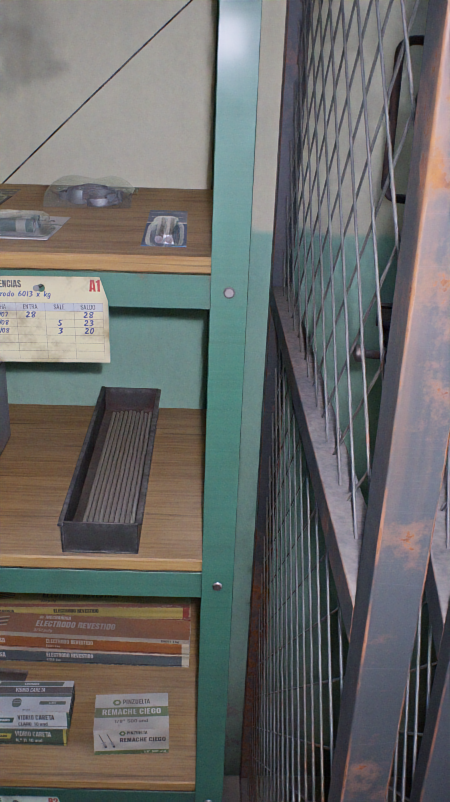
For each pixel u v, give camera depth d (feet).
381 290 3.919
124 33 3.438
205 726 3.209
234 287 2.475
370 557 1.450
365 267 3.871
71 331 2.502
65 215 2.997
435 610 1.754
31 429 3.836
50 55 3.470
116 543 2.897
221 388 2.611
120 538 2.888
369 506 1.472
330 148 3.644
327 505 1.960
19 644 3.981
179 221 2.941
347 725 1.611
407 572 1.421
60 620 4.080
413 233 1.209
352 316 3.971
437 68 1.096
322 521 2.026
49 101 3.548
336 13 3.414
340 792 1.659
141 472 3.435
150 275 2.467
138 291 2.487
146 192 3.543
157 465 3.550
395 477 1.342
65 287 2.444
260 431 4.221
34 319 2.484
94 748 3.457
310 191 2.784
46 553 2.902
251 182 2.347
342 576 1.723
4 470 3.457
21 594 4.262
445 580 1.793
